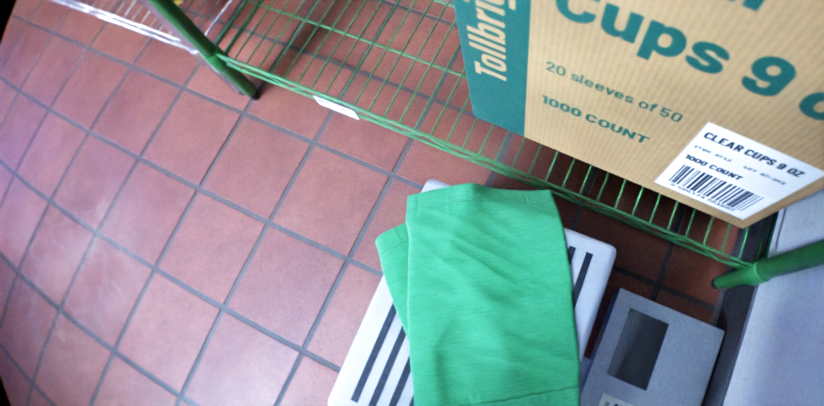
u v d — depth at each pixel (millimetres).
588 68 421
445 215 500
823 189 543
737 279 627
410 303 478
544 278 493
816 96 321
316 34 863
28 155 812
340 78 835
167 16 580
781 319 526
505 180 775
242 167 790
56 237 761
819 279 480
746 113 377
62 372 693
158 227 763
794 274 538
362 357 480
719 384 606
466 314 474
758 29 293
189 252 750
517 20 403
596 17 355
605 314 711
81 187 788
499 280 487
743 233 736
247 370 696
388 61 842
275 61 850
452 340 468
